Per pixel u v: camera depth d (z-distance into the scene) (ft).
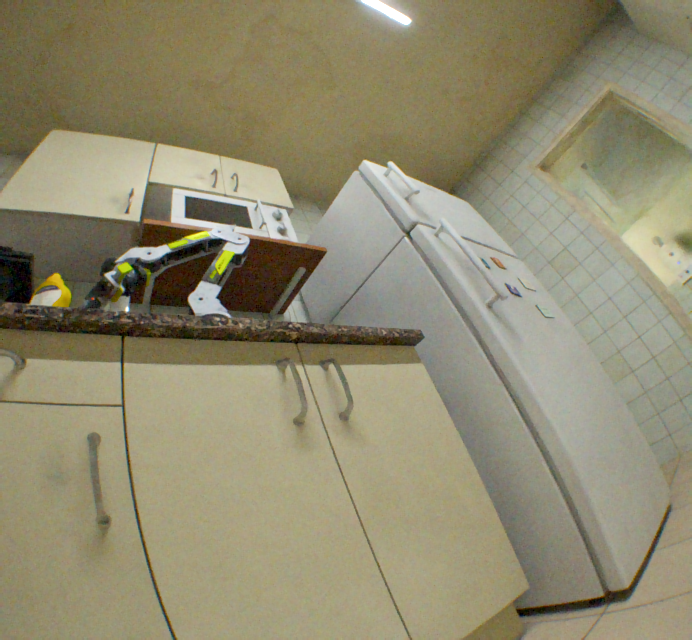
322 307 4.744
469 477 2.281
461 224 4.231
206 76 4.823
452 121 7.047
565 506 1.979
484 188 8.068
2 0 1.793
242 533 1.396
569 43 5.351
